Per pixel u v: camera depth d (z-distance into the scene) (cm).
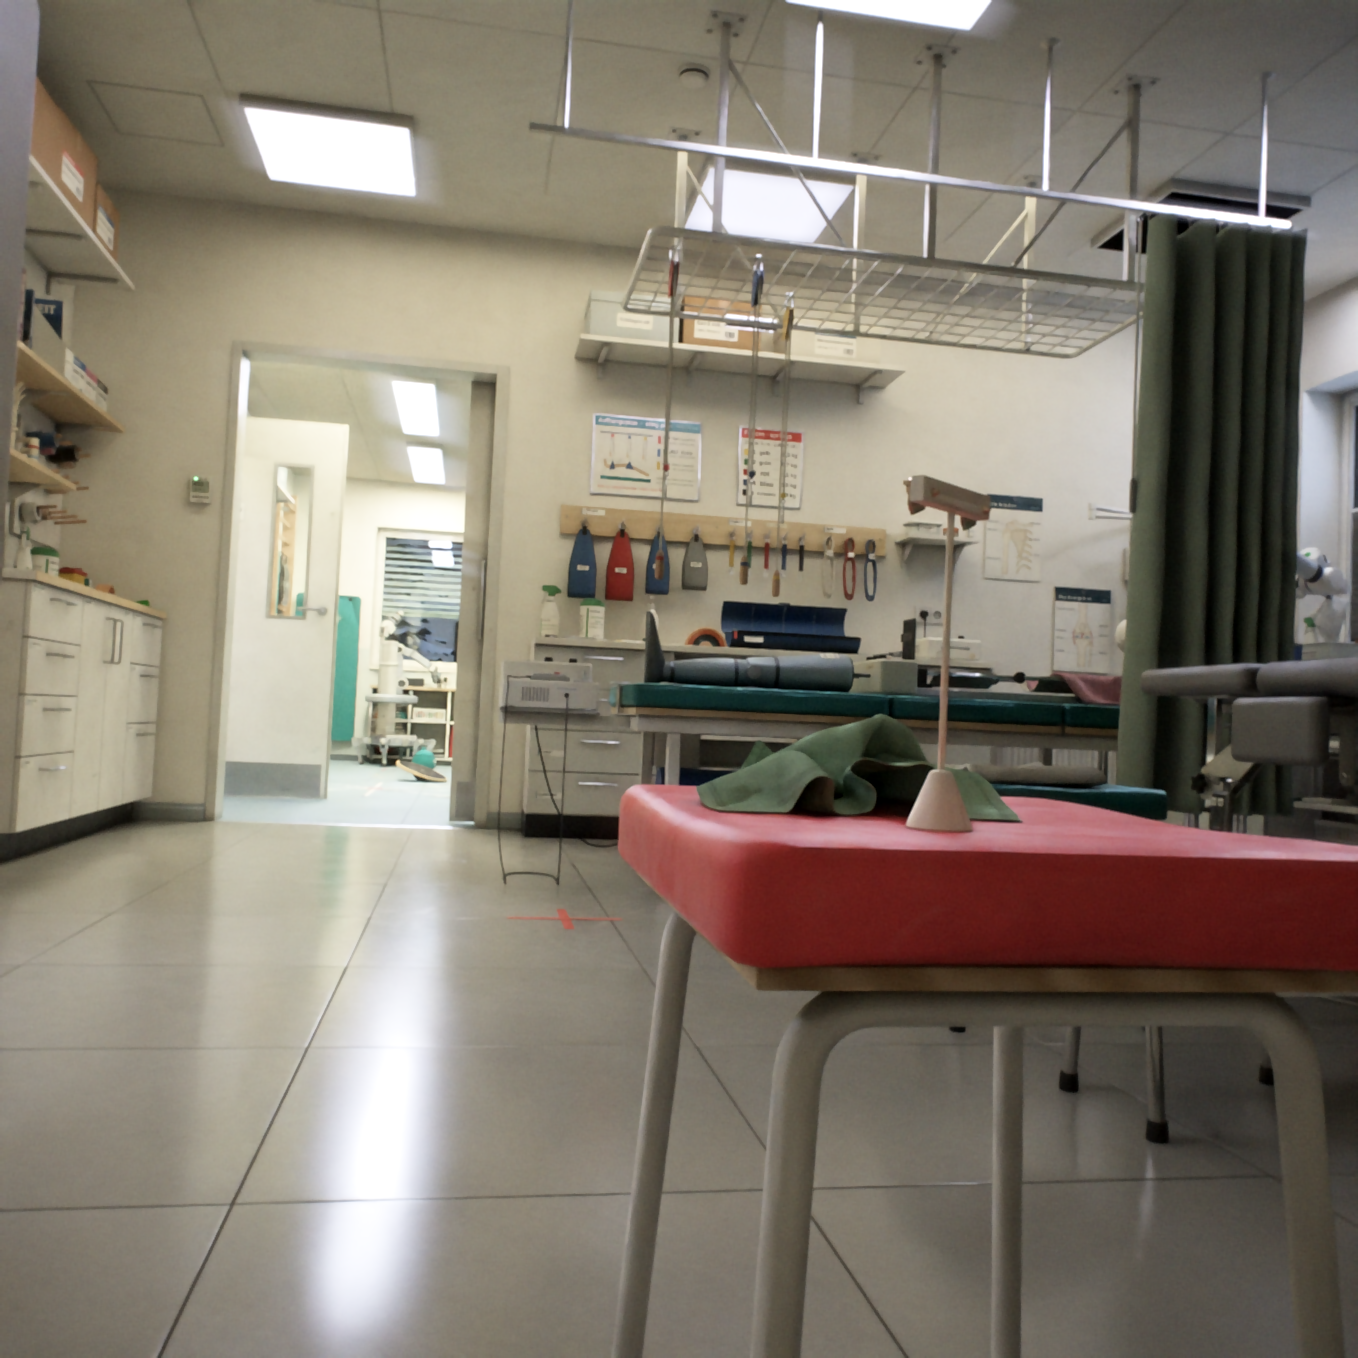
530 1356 97.6
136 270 520.5
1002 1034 88.7
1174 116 420.3
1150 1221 130.7
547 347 551.8
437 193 510.7
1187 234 387.5
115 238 476.5
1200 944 52.9
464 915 307.2
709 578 562.1
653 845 70.3
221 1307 103.3
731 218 511.5
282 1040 185.9
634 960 259.5
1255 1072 192.2
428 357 541.9
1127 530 601.7
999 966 52.8
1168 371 374.2
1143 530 374.7
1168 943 52.6
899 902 50.4
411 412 870.6
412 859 416.7
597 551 553.0
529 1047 188.0
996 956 51.5
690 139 451.8
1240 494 382.6
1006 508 589.6
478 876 381.0
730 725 370.5
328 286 534.9
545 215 528.3
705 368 561.0
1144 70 392.4
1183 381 386.5
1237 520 385.5
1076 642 593.4
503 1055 183.0
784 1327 51.4
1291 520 379.9
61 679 391.0
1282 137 431.5
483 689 540.7
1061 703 434.4
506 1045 188.8
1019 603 589.9
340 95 431.2
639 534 554.7
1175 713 379.4
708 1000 225.2
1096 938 52.0
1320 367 577.2
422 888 350.2
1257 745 231.2
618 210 519.8
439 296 543.7
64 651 392.5
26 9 15.4
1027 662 589.7
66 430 501.3
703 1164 141.6
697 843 57.7
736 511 565.5
